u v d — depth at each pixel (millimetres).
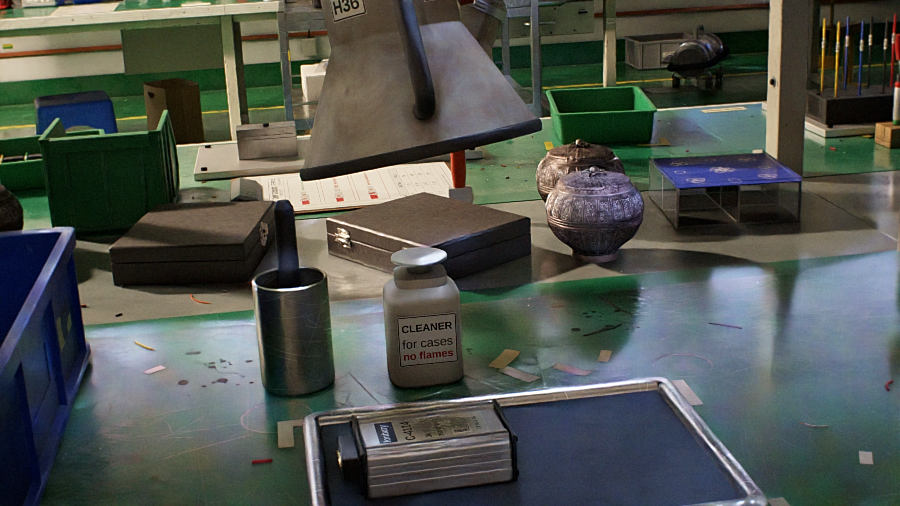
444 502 837
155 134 1536
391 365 1049
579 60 7715
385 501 842
